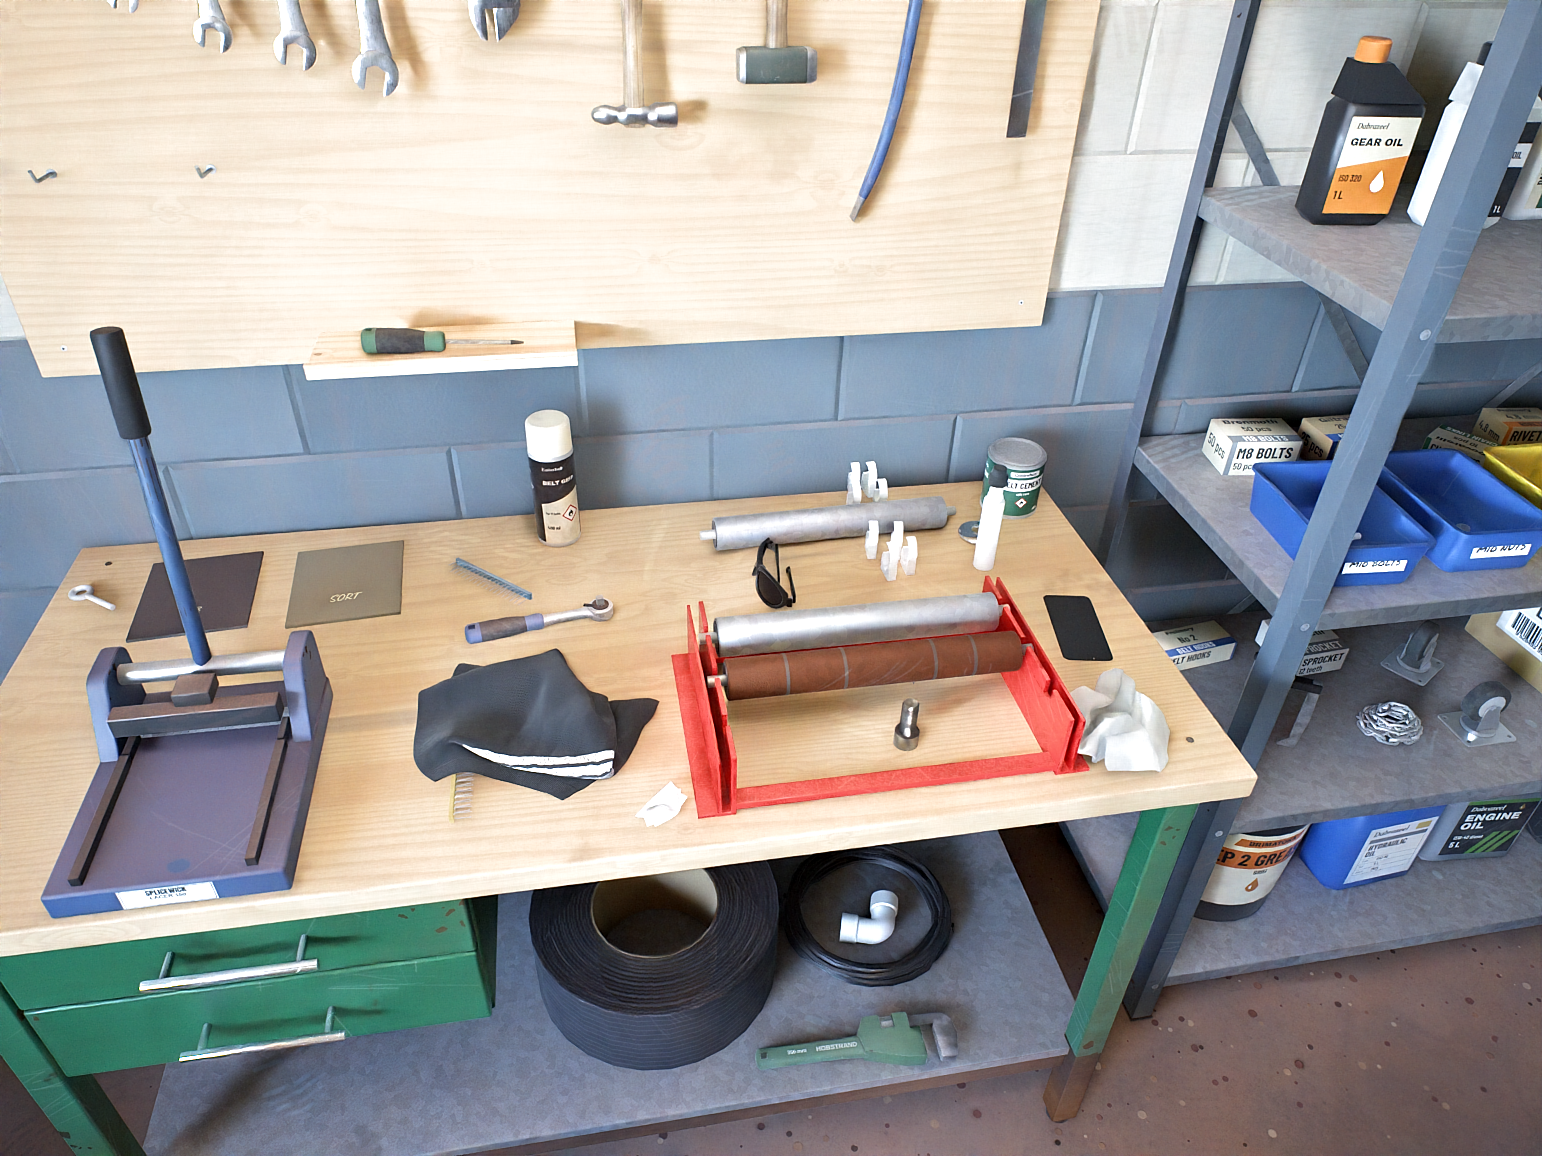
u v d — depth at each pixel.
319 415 1.523
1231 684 1.907
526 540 1.607
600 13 1.260
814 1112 1.795
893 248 1.498
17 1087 1.791
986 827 1.210
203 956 1.166
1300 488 1.594
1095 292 1.633
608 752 1.214
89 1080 1.305
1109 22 1.400
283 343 1.422
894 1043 1.645
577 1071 1.627
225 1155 1.511
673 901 1.858
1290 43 1.459
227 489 1.564
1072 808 1.218
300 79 1.244
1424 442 1.735
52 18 1.165
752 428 1.666
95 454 1.497
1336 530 1.312
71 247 1.305
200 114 1.247
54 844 1.122
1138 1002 1.915
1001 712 1.326
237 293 1.374
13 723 1.266
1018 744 1.281
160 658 1.368
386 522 1.644
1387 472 1.559
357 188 1.326
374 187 1.329
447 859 1.121
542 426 1.483
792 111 1.365
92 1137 1.321
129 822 1.106
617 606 1.481
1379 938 1.961
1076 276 1.608
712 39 1.299
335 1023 1.277
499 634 1.406
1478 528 1.571
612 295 1.465
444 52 1.255
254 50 1.219
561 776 1.217
